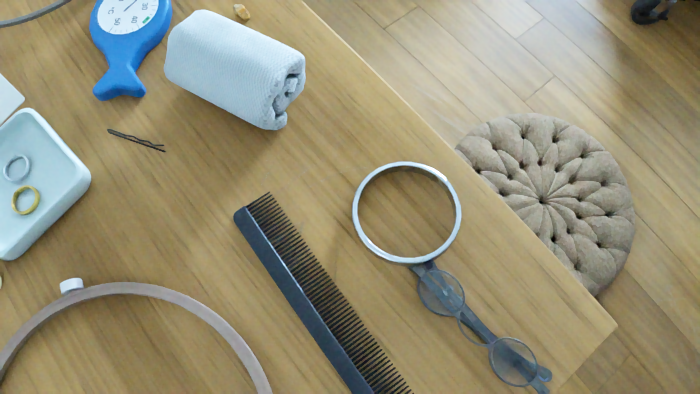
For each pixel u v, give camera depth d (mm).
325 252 290
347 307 279
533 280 282
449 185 292
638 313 1046
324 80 330
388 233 293
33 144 312
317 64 334
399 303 279
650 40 1306
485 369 266
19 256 285
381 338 272
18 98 329
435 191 302
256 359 263
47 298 281
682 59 1285
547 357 267
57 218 292
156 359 269
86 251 291
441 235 292
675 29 1322
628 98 1238
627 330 1033
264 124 285
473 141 1112
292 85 292
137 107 325
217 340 273
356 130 317
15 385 263
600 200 1058
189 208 300
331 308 278
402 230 294
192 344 272
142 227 296
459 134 1202
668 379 993
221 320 267
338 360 266
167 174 308
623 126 1209
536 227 1043
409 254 289
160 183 306
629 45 1298
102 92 316
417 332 273
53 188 301
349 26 1317
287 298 277
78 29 350
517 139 1111
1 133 303
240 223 293
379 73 1264
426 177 305
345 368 264
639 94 1242
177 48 282
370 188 303
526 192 1070
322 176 306
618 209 1056
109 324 276
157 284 284
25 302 280
